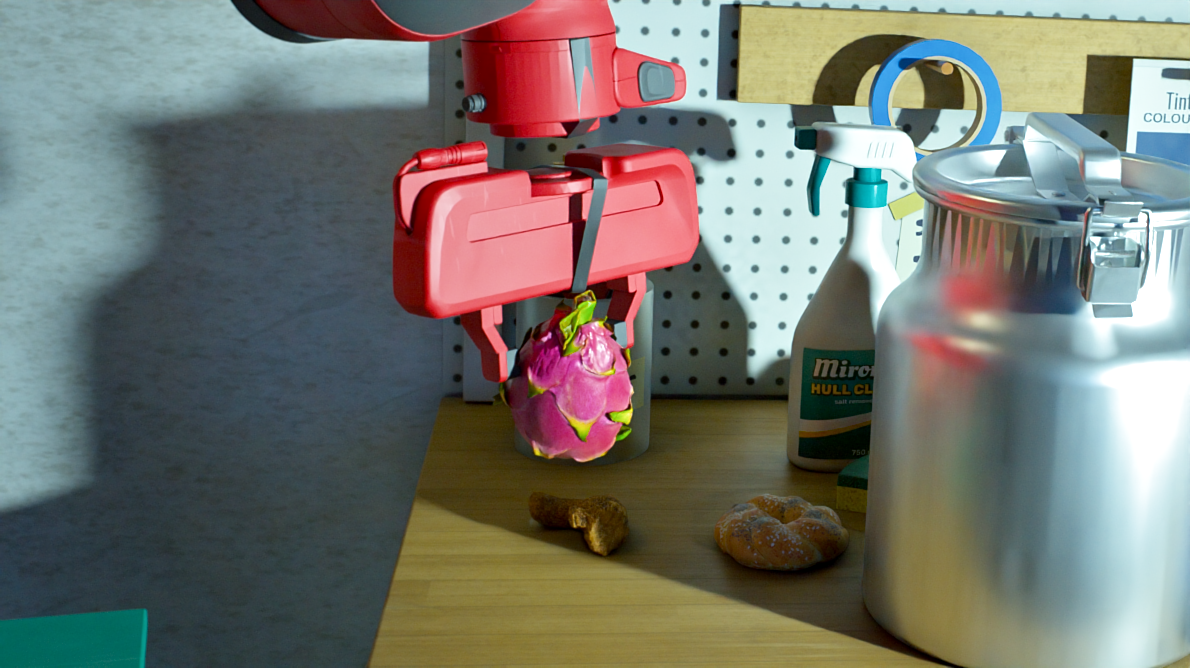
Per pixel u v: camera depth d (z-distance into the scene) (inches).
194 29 60.38
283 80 61.12
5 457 62.31
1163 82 62.58
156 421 62.80
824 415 57.89
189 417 62.93
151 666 64.51
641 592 48.95
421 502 54.15
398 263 41.38
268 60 60.92
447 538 51.70
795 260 64.67
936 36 62.96
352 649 65.44
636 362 58.13
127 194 61.14
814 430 58.00
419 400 63.97
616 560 50.89
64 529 63.09
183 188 61.36
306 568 64.60
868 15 62.47
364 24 39.50
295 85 61.21
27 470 62.50
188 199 61.46
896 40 62.79
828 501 56.09
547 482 56.28
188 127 60.99
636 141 63.01
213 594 64.30
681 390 65.03
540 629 46.46
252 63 60.87
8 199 60.62
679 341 64.66
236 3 41.76
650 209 45.28
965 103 63.58
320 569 64.68
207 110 60.96
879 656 46.08
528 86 41.70
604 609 47.81
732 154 63.59
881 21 62.58
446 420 61.20
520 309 57.88
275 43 60.84
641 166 44.42
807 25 62.24
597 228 43.66
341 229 62.39
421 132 62.12
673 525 53.55
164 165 61.12
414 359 63.65
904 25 62.72
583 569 50.18
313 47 61.05
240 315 62.48
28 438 62.29
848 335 57.57
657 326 64.44
